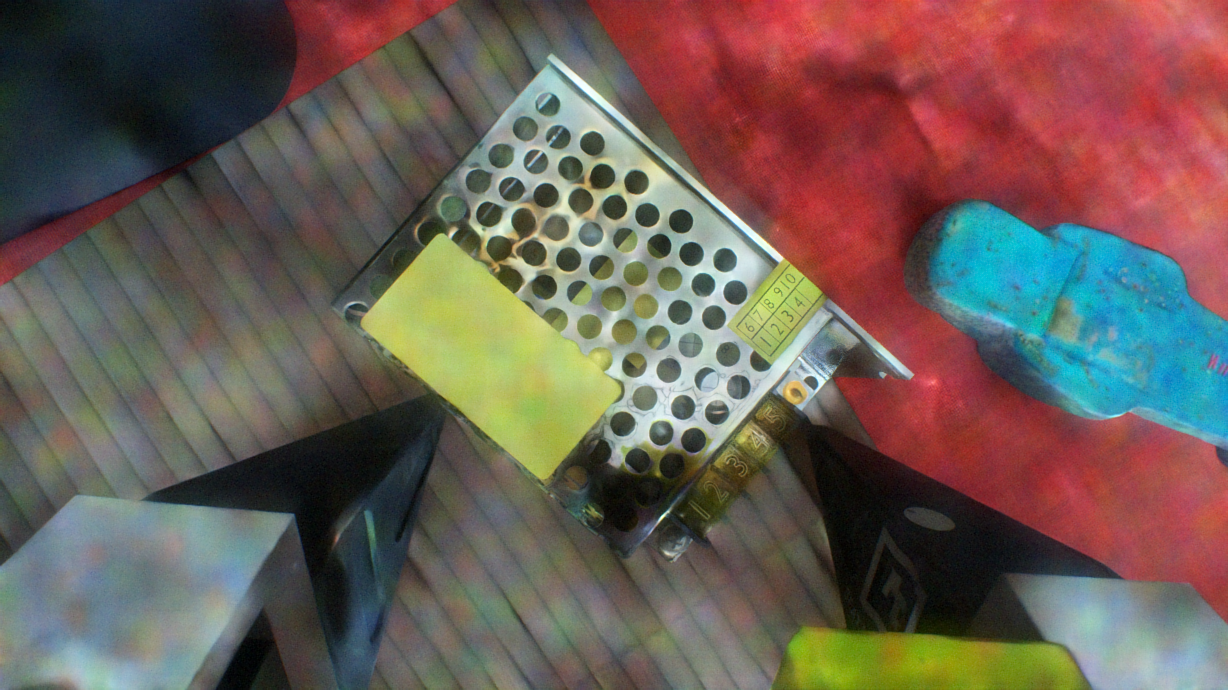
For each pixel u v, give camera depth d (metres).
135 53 0.102
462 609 0.140
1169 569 0.156
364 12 0.145
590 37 0.144
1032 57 0.156
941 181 0.153
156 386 0.136
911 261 0.138
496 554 0.141
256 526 0.061
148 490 0.136
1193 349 0.133
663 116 0.149
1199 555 0.157
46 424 0.135
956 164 0.154
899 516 0.092
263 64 0.129
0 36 0.086
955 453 0.153
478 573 0.140
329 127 0.140
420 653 0.139
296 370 0.138
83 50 0.096
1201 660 0.059
